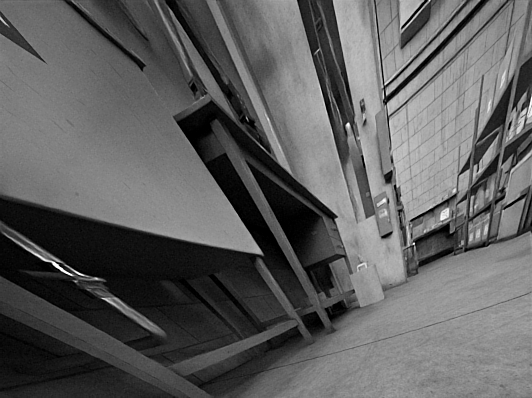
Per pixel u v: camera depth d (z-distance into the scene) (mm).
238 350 761
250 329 1468
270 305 1723
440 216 6667
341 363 728
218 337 1245
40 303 457
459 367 428
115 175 599
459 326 652
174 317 1085
